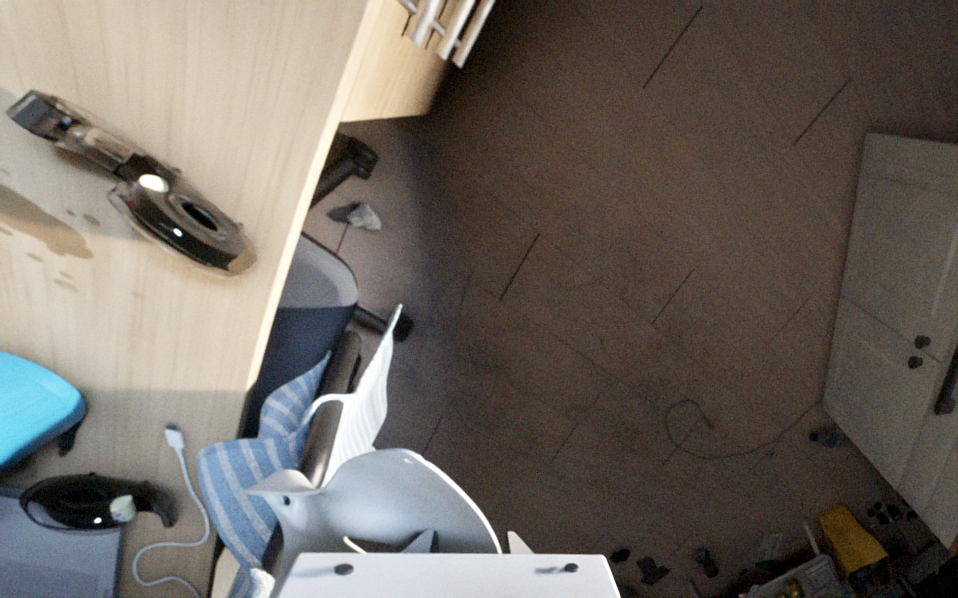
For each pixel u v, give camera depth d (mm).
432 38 467
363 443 589
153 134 244
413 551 188
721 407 1401
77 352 299
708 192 945
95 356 305
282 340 532
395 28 358
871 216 1021
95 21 215
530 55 672
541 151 784
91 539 385
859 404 1307
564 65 699
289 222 302
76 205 252
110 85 228
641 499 1566
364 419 592
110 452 353
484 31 627
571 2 639
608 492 1489
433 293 892
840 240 1130
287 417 410
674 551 1839
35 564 379
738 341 1252
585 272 980
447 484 174
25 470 337
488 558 173
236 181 273
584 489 1443
